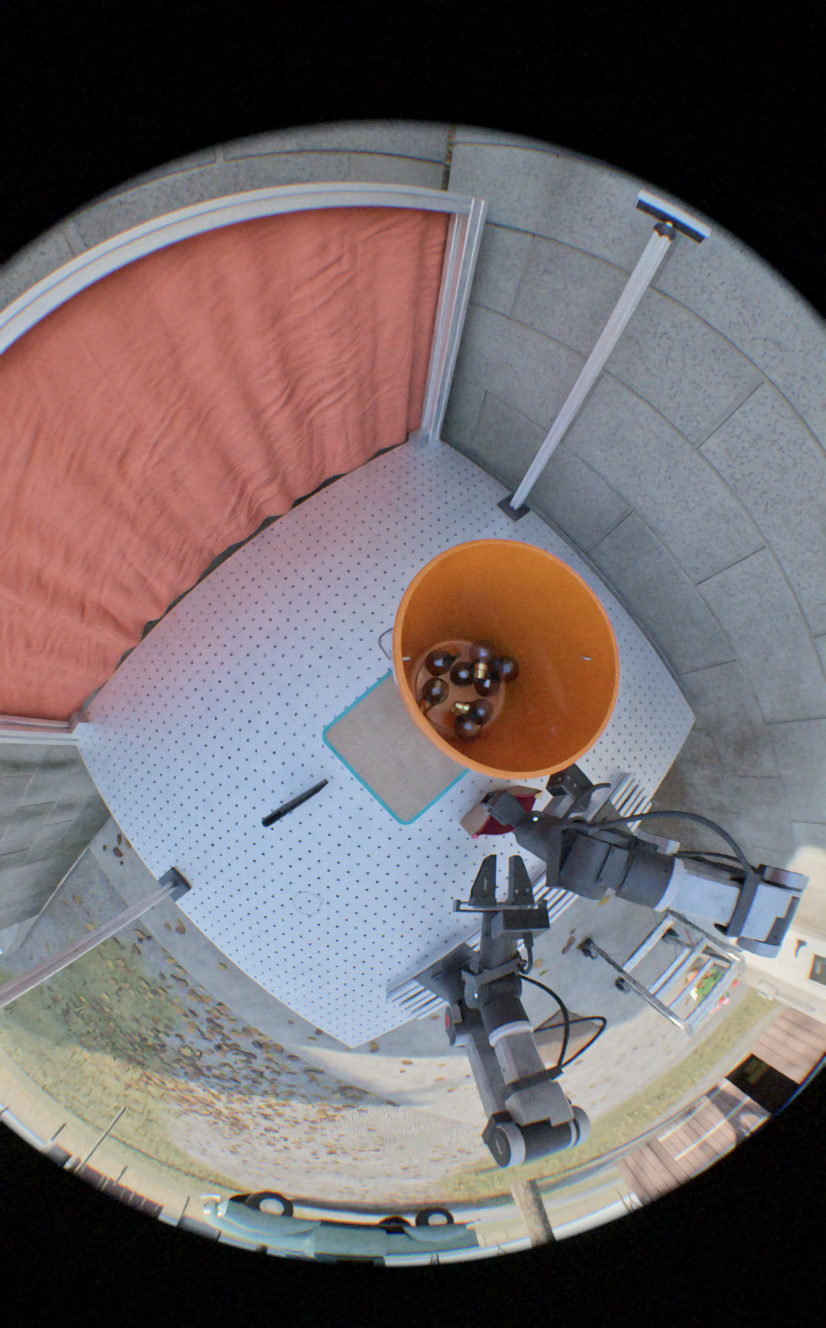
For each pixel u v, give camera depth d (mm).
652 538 473
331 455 578
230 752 556
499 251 160
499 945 352
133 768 543
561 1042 1079
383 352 383
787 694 328
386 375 442
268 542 618
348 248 143
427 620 452
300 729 566
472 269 203
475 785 560
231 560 609
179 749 553
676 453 300
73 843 1058
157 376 205
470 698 573
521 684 523
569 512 613
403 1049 1096
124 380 176
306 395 401
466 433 650
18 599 262
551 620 403
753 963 604
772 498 190
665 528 429
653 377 223
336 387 406
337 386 404
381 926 518
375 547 619
